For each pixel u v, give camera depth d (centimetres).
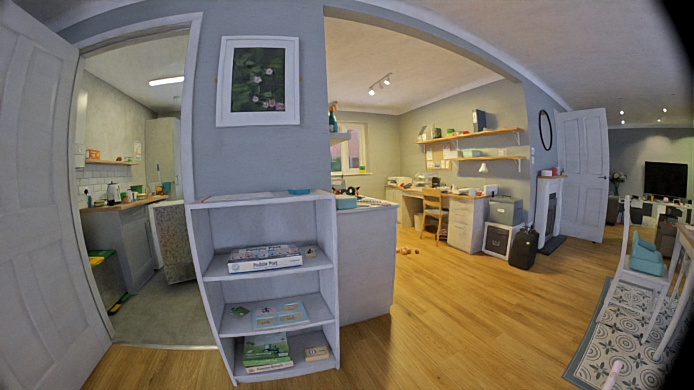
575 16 63.7
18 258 32.7
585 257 144.1
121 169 214.8
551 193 210.7
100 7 62.6
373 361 103.4
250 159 108.4
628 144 206.2
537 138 197.4
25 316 27.6
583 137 180.0
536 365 63.1
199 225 83.4
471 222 231.8
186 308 150.9
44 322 38.1
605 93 141.8
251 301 110.9
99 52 77.8
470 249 233.8
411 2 119.1
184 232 196.7
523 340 85.4
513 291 139.9
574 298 96.7
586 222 183.8
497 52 159.4
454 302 148.5
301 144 115.2
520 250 173.1
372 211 136.8
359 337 126.3
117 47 82.7
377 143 449.9
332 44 190.6
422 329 125.1
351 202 133.7
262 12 100.2
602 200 156.2
